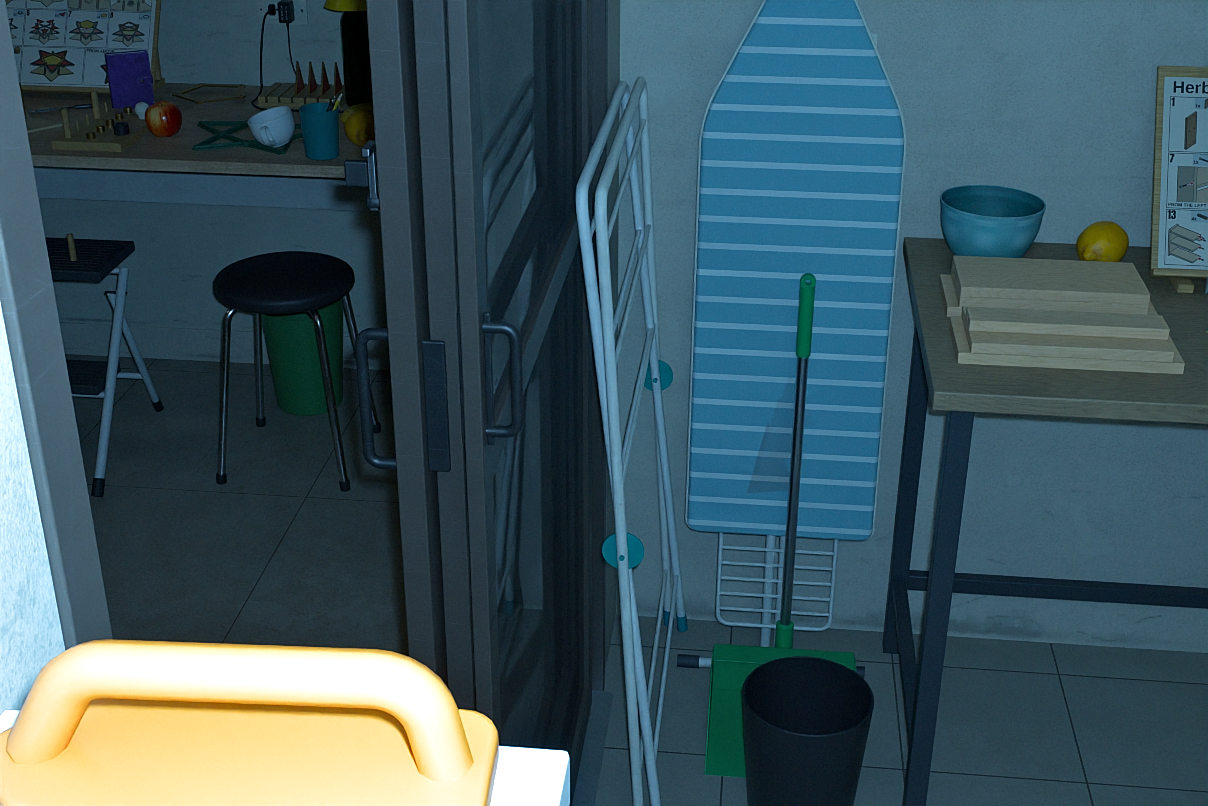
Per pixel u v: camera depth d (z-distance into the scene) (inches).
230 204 146.58
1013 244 91.87
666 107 98.42
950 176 98.38
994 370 81.40
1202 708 106.07
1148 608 110.87
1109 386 79.68
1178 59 93.60
